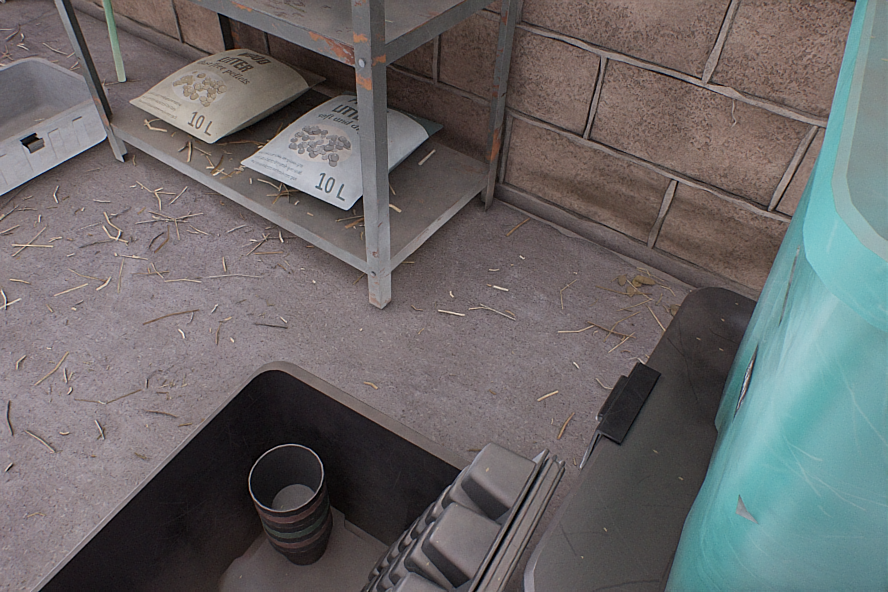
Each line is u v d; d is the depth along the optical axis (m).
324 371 1.262
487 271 1.479
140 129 1.606
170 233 1.521
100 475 1.091
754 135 1.190
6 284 1.385
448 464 0.806
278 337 1.317
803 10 1.028
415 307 1.391
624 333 1.366
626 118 1.319
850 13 0.994
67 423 1.158
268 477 0.898
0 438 1.131
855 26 0.307
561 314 1.396
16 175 1.584
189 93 1.530
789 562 0.308
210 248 1.492
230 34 1.845
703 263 1.419
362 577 0.987
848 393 0.216
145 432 1.152
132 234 1.513
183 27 2.019
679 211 1.377
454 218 1.606
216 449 0.862
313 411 0.912
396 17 1.051
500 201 1.662
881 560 0.270
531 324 1.372
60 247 1.472
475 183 1.512
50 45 2.139
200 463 0.842
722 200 1.304
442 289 1.433
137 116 1.647
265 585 0.973
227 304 1.373
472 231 1.575
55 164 1.668
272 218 1.428
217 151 1.555
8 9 2.312
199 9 1.919
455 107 1.567
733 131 1.208
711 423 0.611
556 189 1.536
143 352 1.275
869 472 0.231
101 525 0.731
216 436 0.853
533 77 1.389
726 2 1.085
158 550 0.817
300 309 1.373
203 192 1.634
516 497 0.558
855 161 0.201
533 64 1.370
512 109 1.470
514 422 1.200
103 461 1.109
